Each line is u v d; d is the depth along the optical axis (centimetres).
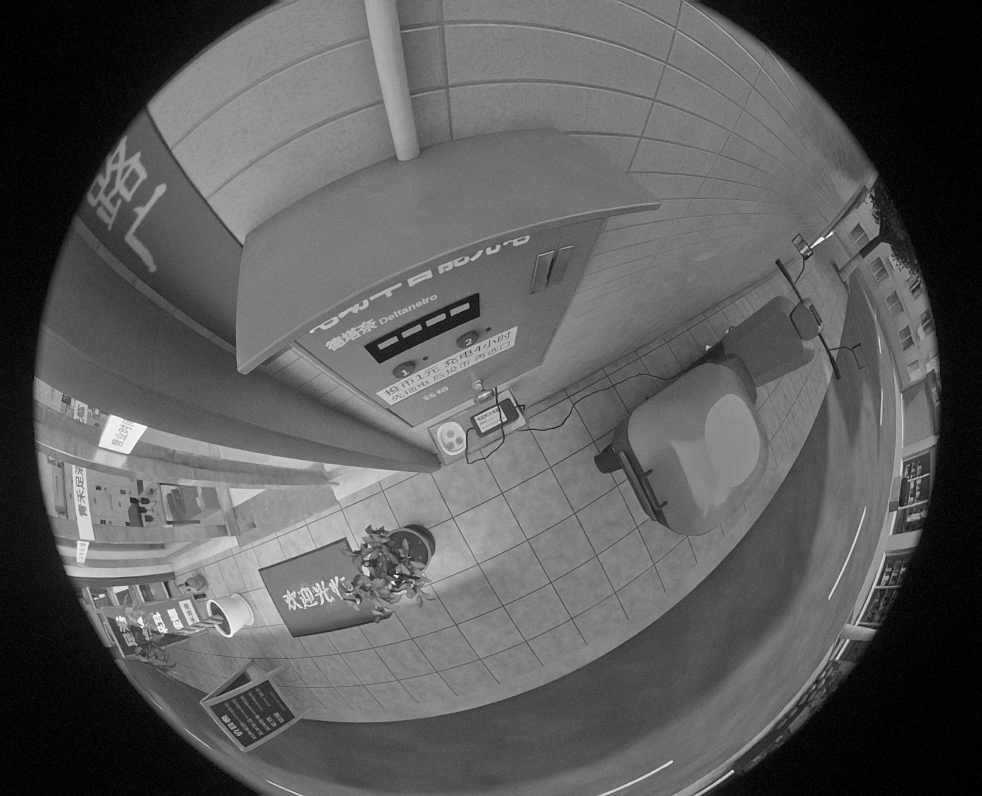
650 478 57.2
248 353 10.9
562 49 8.4
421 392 34.7
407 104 10.5
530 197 13.4
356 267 12.0
